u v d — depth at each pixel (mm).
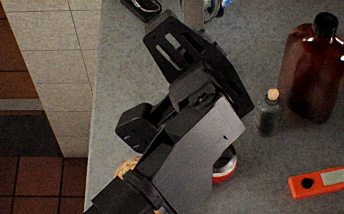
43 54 1525
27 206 1946
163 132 592
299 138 946
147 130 675
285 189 905
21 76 2196
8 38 2283
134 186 554
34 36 1461
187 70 684
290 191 903
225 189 908
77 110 1763
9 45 2267
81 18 1402
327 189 886
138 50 1037
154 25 665
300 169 920
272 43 1037
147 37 663
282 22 1059
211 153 578
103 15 1077
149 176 556
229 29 1054
